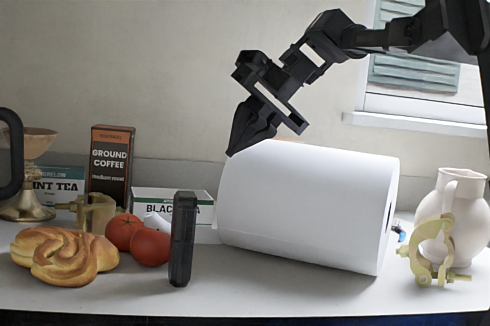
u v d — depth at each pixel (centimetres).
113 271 72.9
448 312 69.7
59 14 110.0
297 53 73.6
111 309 60.9
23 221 89.2
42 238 69.5
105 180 102.7
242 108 75.7
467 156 137.4
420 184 133.6
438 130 127.4
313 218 76.6
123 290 66.9
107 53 113.7
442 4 41.1
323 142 127.9
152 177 118.7
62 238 71.1
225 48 119.0
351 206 74.8
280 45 121.6
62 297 62.2
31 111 112.2
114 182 103.0
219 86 120.2
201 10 116.4
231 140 75.9
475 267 90.8
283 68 75.0
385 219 75.8
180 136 120.3
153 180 118.9
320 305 68.9
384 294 74.7
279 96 72.2
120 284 68.7
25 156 90.5
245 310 65.1
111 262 71.7
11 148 83.5
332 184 76.7
